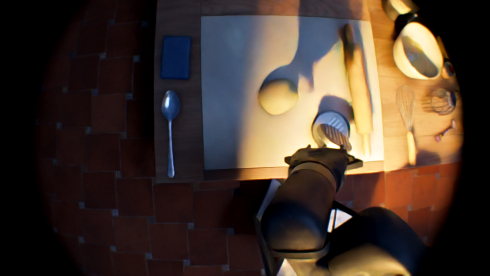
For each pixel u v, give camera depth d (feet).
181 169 1.910
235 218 4.912
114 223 4.767
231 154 1.935
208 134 1.929
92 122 4.799
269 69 1.970
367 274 0.531
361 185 5.078
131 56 4.885
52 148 4.725
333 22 2.015
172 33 1.935
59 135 4.744
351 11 2.029
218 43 1.954
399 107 1.963
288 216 0.635
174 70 1.887
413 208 5.141
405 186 5.140
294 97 1.835
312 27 2.002
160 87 1.918
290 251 0.662
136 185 4.820
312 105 1.982
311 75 1.989
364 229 0.569
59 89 4.768
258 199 4.948
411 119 1.904
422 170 5.179
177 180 1.906
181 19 1.942
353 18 2.028
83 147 4.773
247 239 4.914
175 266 4.814
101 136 4.805
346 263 0.577
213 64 1.947
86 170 4.765
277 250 0.693
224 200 4.911
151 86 4.892
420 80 2.051
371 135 2.004
